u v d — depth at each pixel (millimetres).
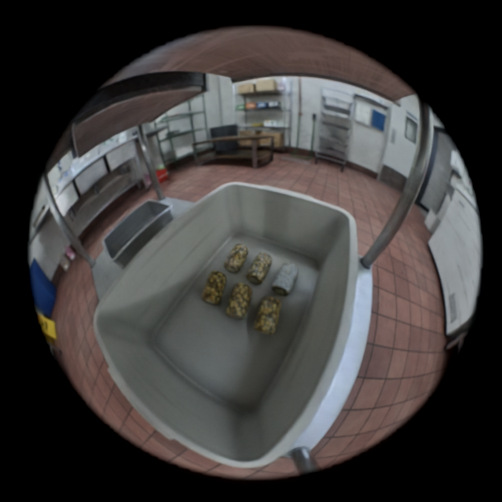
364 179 1757
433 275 503
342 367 201
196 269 361
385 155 1405
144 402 58
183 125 1828
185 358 226
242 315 266
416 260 633
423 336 271
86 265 686
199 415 95
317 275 358
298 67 85
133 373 97
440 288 400
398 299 483
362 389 252
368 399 201
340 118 1498
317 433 88
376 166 1786
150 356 181
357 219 936
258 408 156
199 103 1718
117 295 166
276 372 213
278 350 245
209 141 1581
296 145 2434
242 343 257
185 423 63
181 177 1710
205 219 339
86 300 468
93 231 1086
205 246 370
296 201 320
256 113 2155
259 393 183
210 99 1835
